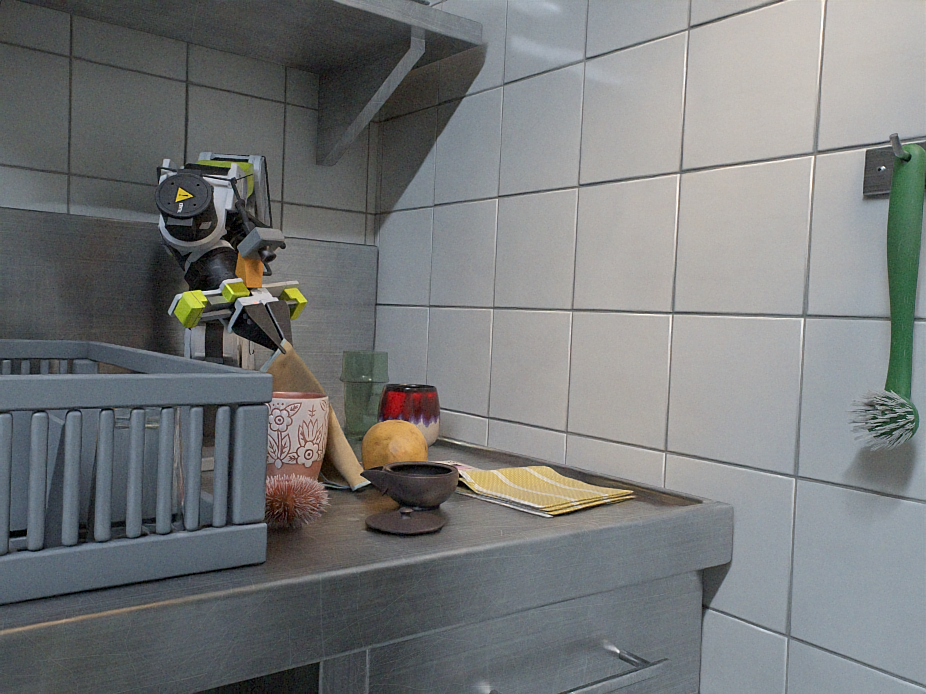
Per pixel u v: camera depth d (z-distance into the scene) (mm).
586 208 1022
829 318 779
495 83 1163
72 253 1107
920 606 713
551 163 1072
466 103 1214
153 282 1172
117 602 496
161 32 1162
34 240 1079
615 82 988
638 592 808
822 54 790
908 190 685
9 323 1067
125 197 1167
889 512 733
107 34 1143
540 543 684
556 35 1068
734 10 863
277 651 545
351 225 1385
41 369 970
